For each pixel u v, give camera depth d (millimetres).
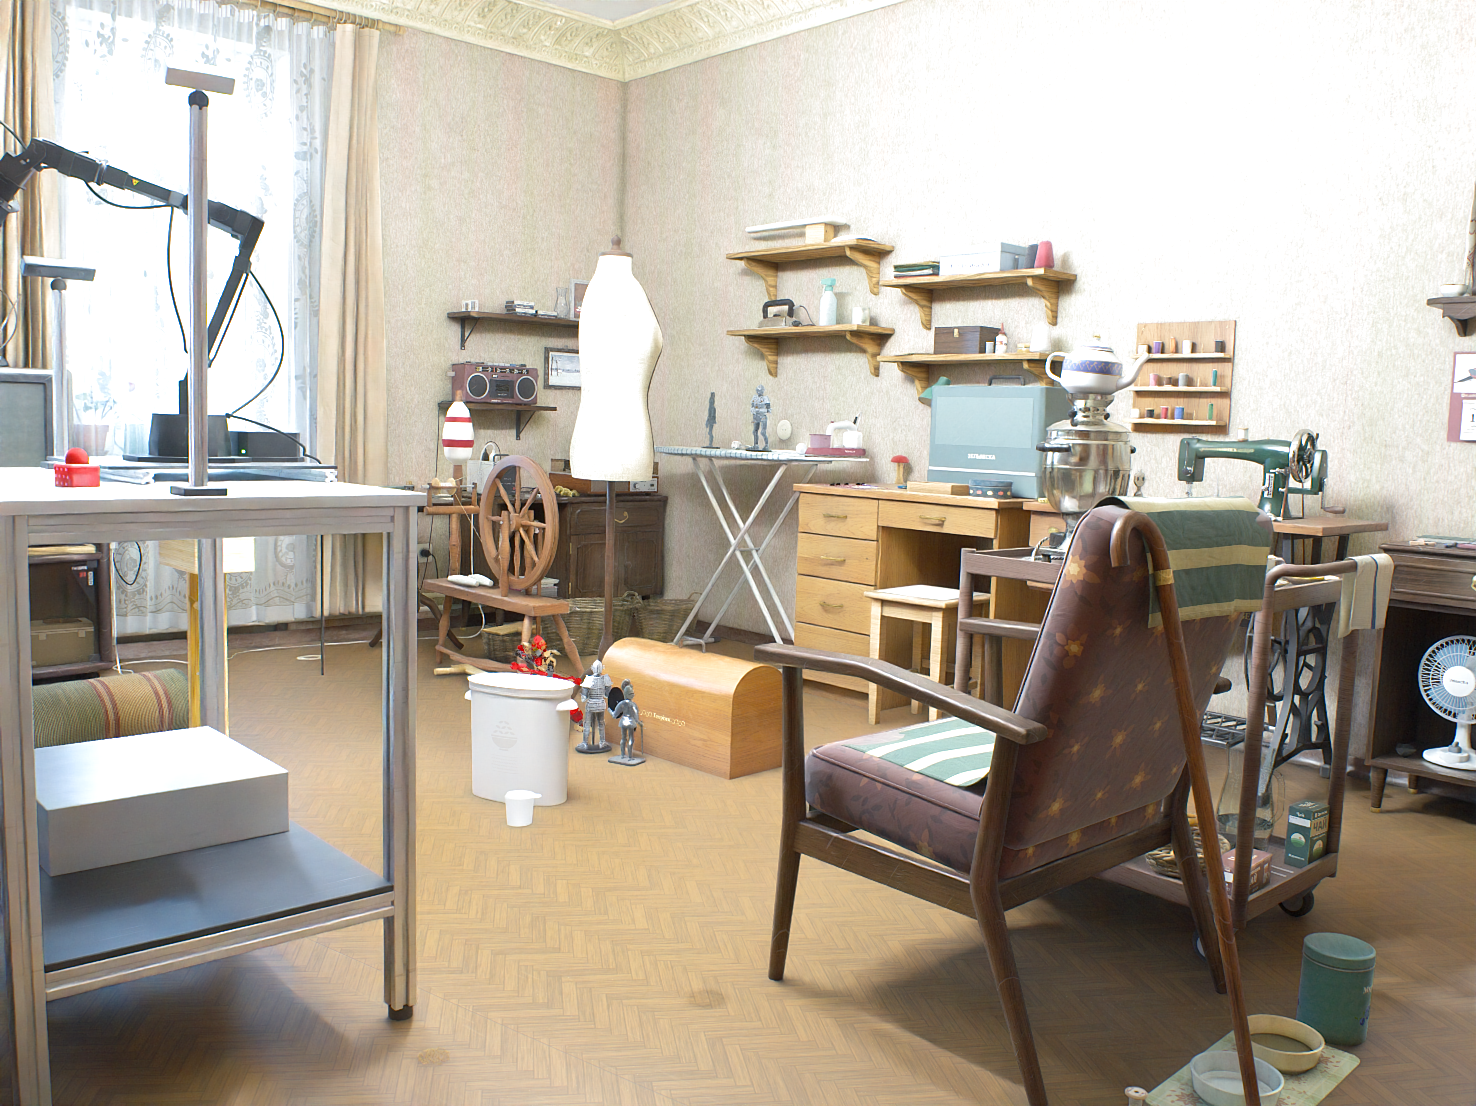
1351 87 3539
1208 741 3488
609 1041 1931
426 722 3912
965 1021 2036
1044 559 2659
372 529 1854
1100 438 2554
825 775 2114
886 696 4309
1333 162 3590
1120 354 4139
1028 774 1817
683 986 2133
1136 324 4090
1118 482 2573
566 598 5589
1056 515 3756
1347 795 3419
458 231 5507
